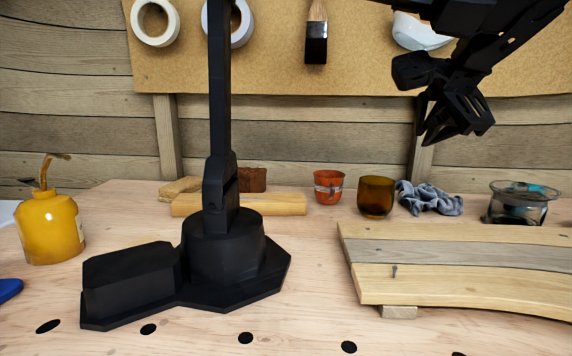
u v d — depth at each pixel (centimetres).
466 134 41.7
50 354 34.8
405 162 89.2
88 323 37.0
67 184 102.8
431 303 38.5
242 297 41.5
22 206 48.0
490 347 35.8
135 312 38.6
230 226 45.0
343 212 71.4
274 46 77.0
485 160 86.8
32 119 96.8
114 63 88.9
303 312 40.2
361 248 48.6
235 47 75.3
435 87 47.2
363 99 85.1
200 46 78.8
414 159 84.0
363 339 36.1
